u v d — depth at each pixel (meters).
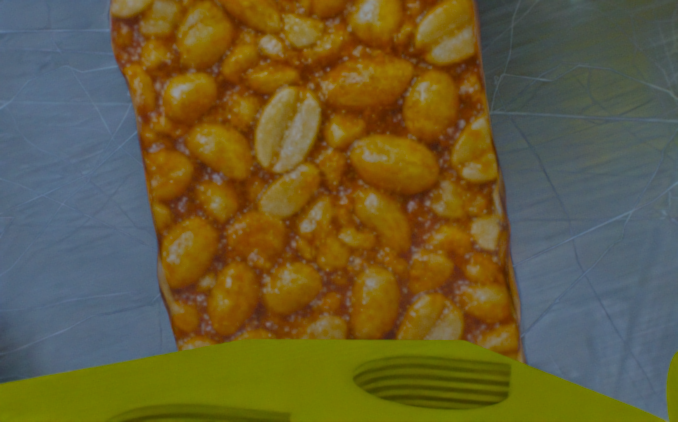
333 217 0.198
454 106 0.194
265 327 0.202
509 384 0.057
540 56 0.206
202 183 0.199
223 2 0.193
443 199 0.196
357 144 0.196
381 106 0.195
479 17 0.199
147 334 0.218
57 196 0.215
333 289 0.200
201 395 0.052
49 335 0.220
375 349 0.059
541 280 0.213
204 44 0.194
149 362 0.064
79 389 0.057
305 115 0.195
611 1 0.204
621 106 0.207
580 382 0.215
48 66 0.211
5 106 0.213
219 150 0.197
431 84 0.193
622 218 0.210
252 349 0.065
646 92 0.206
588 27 0.205
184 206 0.199
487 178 0.196
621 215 0.210
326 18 0.193
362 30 0.192
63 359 0.220
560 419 0.052
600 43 0.205
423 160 0.196
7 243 0.217
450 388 0.058
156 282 0.217
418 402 0.058
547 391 0.054
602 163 0.209
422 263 0.198
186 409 0.051
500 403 0.053
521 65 0.207
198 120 0.197
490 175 0.196
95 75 0.211
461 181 0.196
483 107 0.195
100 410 0.050
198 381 0.055
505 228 0.199
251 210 0.199
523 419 0.052
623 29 0.205
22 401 0.055
